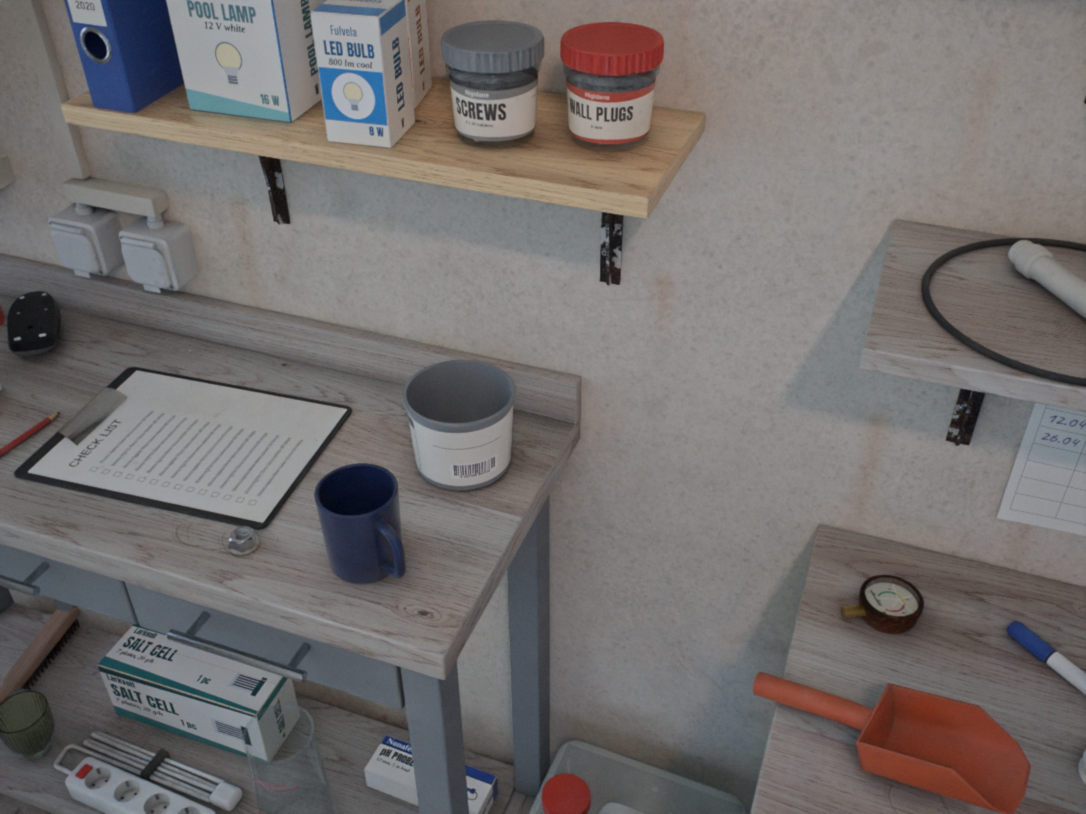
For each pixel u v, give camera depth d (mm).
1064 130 905
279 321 1349
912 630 1109
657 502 1318
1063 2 852
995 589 1156
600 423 1278
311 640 1120
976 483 1135
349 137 946
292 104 987
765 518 1270
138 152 1298
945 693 1045
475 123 925
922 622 1118
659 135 963
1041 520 1130
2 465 1212
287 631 1054
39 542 1127
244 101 993
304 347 1359
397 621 1018
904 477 1164
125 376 1349
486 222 1171
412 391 1176
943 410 1099
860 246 1030
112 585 1203
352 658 1112
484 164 914
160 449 1227
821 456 1188
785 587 1322
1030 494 1117
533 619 1419
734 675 1450
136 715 1779
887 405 1120
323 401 1303
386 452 1226
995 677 1060
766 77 969
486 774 1650
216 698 1668
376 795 1673
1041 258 886
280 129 979
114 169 1329
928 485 1159
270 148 969
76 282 1447
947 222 986
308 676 1163
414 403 1186
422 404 1203
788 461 1209
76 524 1132
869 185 992
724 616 1391
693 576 1369
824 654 1084
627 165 910
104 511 1148
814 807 945
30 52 1249
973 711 949
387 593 1048
